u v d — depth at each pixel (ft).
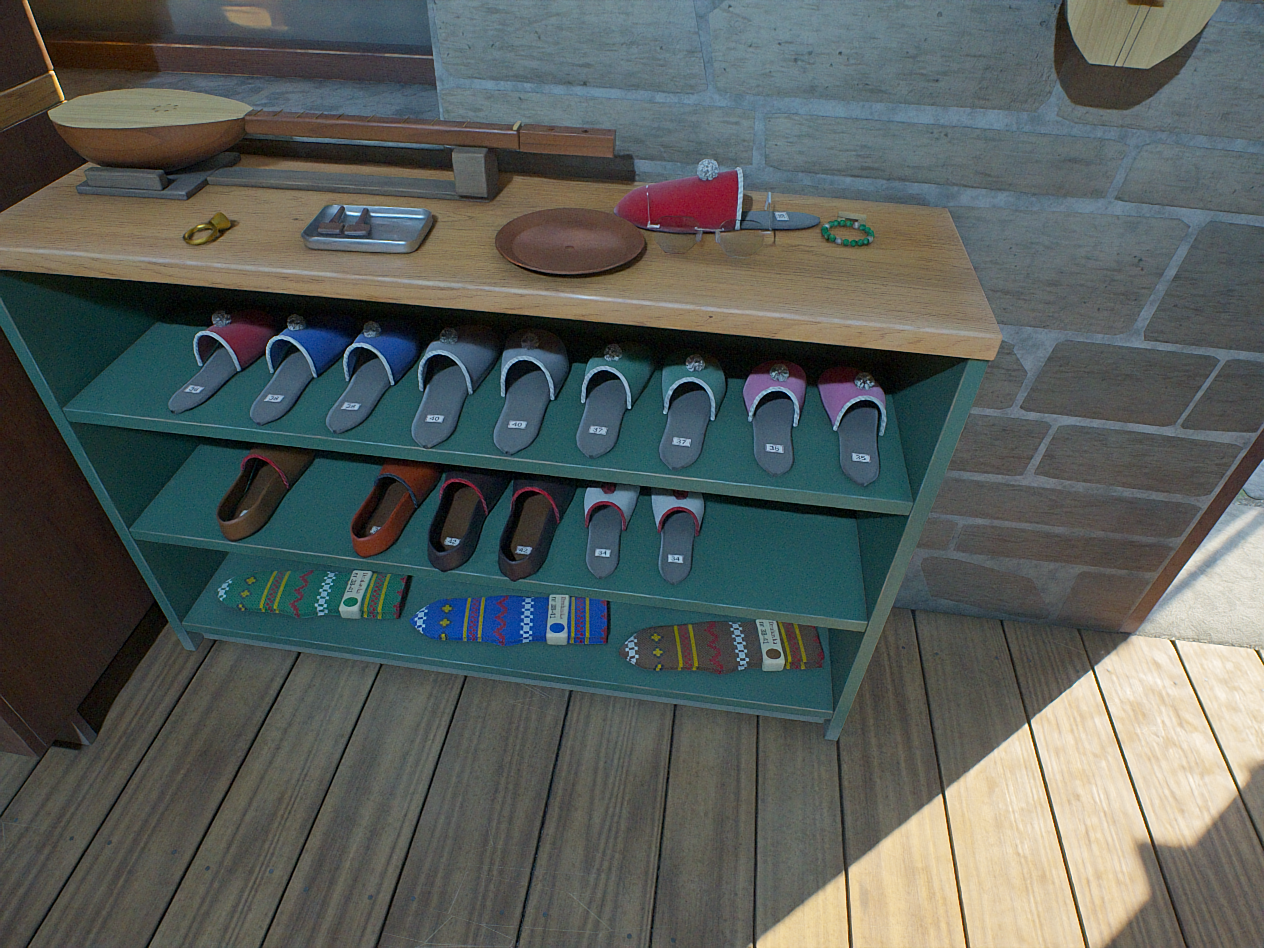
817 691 4.144
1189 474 3.945
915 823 3.886
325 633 4.338
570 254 2.802
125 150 3.012
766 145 3.180
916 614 4.882
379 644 4.294
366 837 3.768
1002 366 3.699
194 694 4.320
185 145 3.040
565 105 3.181
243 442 4.377
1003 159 3.079
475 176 3.044
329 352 3.594
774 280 2.716
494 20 3.002
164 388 3.477
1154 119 2.907
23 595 3.532
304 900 3.541
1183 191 3.060
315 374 3.526
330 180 3.204
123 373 3.557
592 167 3.343
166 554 4.173
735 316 2.571
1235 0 2.621
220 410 3.368
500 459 3.192
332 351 3.612
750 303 2.592
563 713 4.304
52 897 3.498
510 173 3.385
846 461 3.187
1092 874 3.707
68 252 2.765
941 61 2.884
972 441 3.999
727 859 3.736
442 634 4.264
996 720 4.333
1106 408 3.763
